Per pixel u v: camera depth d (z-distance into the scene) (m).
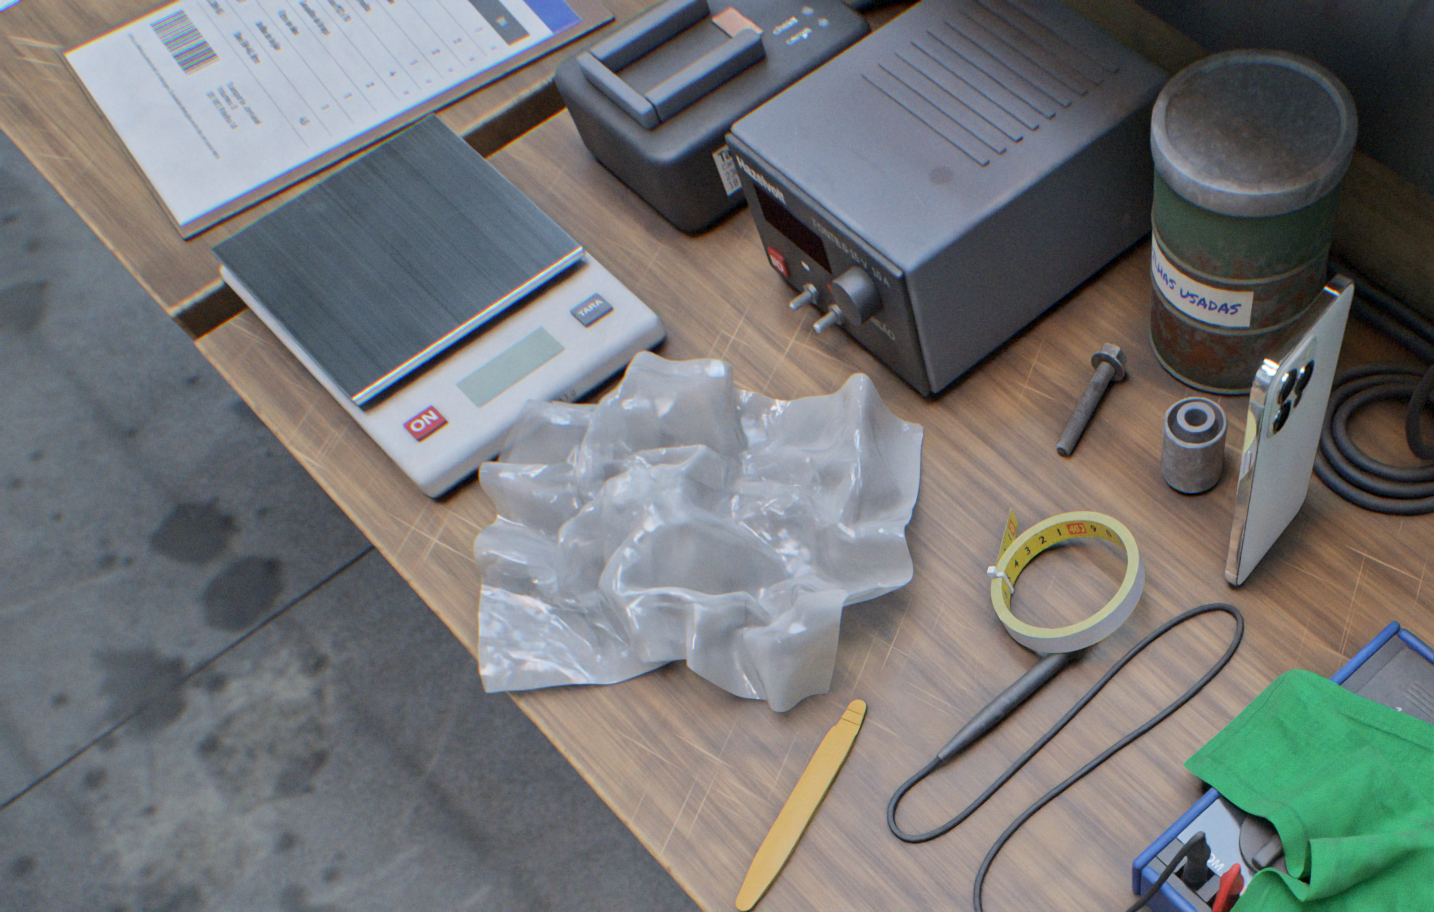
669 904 1.493
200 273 0.675
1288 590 0.578
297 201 0.646
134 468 1.765
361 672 1.627
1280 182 0.504
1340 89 0.523
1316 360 0.476
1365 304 0.632
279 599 1.674
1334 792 0.472
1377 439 0.609
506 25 0.737
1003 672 0.567
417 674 1.623
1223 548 0.588
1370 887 0.471
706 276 0.663
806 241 0.589
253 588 1.682
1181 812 0.538
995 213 0.556
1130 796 0.542
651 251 0.670
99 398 1.815
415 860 1.525
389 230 0.636
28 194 1.977
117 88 0.727
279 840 1.540
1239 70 0.532
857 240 0.550
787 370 0.637
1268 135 0.517
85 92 0.728
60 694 1.629
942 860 0.533
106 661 1.646
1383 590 0.577
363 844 1.535
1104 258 0.641
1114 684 0.563
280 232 0.638
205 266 0.677
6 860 1.542
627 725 0.563
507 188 0.645
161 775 1.579
